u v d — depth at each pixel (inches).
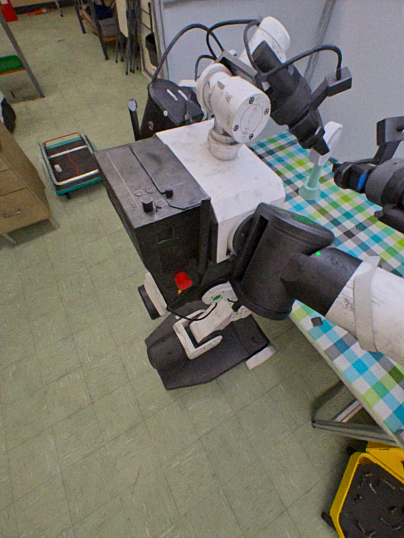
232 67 14.70
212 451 50.14
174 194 14.48
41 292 68.31
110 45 155.19
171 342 47.42
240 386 56.22
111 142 103.45
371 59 39.99
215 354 53.36
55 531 44.28
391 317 10.22
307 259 12.17
